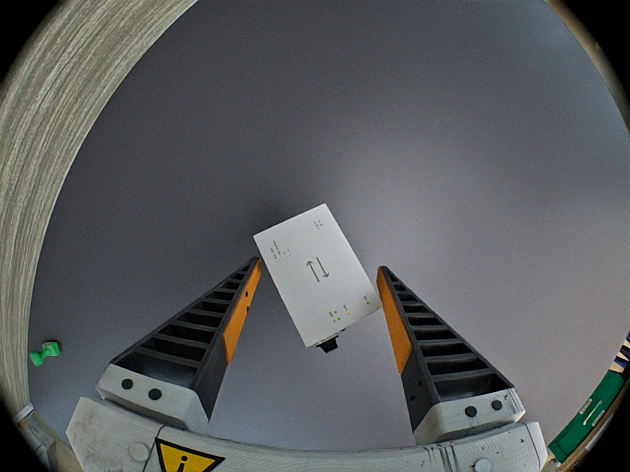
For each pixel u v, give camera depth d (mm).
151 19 228
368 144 291
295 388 336
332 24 268
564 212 293
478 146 287
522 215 297
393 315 126
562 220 295
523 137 281
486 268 308
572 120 269
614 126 257
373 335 323
